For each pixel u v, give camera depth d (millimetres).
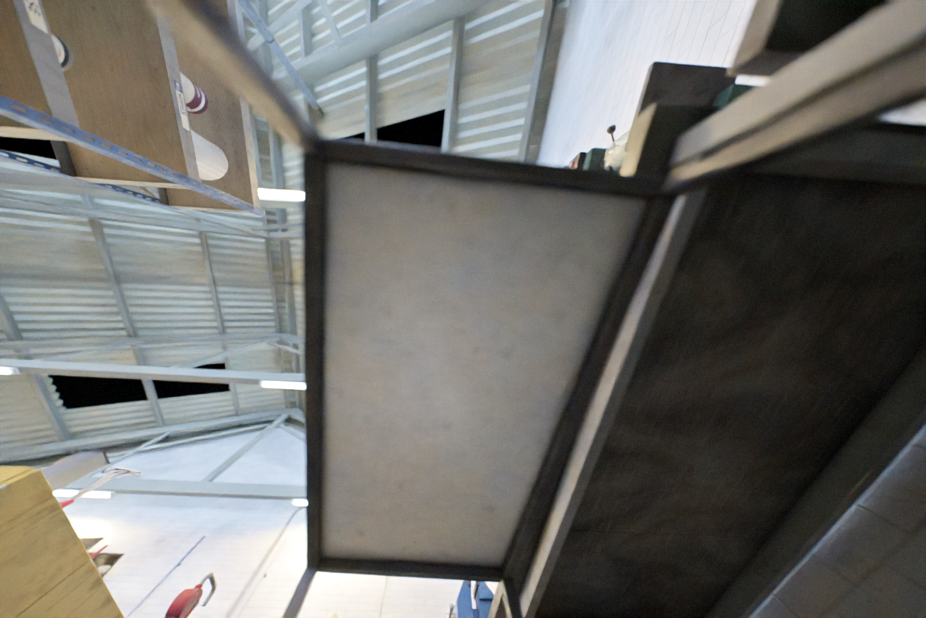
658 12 1360
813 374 493
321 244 324
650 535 650
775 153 206
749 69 327
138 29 826
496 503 507
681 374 492
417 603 3126
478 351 394
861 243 412
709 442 549
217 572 3322
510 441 454
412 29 3080
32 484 626
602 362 376
